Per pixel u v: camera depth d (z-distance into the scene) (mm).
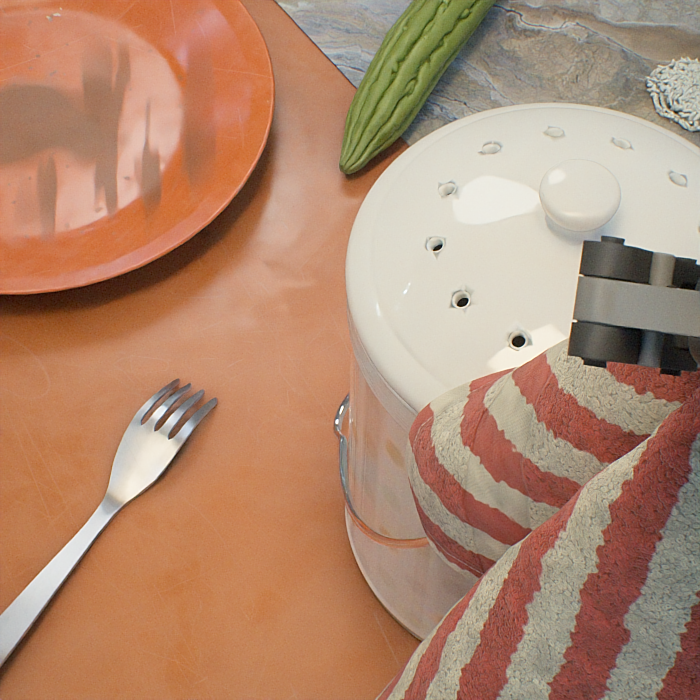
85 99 993
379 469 749
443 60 981
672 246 687
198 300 930
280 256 945
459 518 640
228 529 860
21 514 863
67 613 835
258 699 814
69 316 924
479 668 613
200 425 890
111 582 844
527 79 1011
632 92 1007
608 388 538
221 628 832
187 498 868
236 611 837
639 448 521
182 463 879
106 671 820
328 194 968
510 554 593
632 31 1031
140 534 858
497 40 1026
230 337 918
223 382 904
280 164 978
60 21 1024
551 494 586
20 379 903
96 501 867
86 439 885
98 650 826
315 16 1035
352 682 819
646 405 529
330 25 1031
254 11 1038
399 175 724
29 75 1002
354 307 698
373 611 838
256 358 911
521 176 702
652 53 1023
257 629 832
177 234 922
